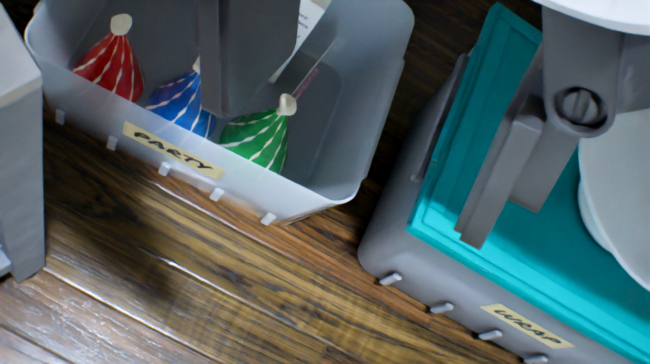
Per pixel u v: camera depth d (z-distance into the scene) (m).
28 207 0.534
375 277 0.963
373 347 0.923
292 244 0.938
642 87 0.107
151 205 0.888
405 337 0.945
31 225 0.588
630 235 0.688
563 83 0.108
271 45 0.162
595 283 0.780
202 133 0.925
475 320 0.932
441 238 0.727
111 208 0.868
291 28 0.168
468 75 0.825
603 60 0.101
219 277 0.885
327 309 0.921
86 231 0.845
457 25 1.196
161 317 0.839
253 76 0.161
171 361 0.823
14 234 0.576
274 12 0.155
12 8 0.916
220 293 0.878
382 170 1.032
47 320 0.788
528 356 0.974
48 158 0.861
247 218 0.929
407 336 0.947
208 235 0.901
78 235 0.840
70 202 0.851
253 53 0.155
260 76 0.164
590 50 0.101
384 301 0.955
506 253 0.744
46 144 0.867
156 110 0.904
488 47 0.849
